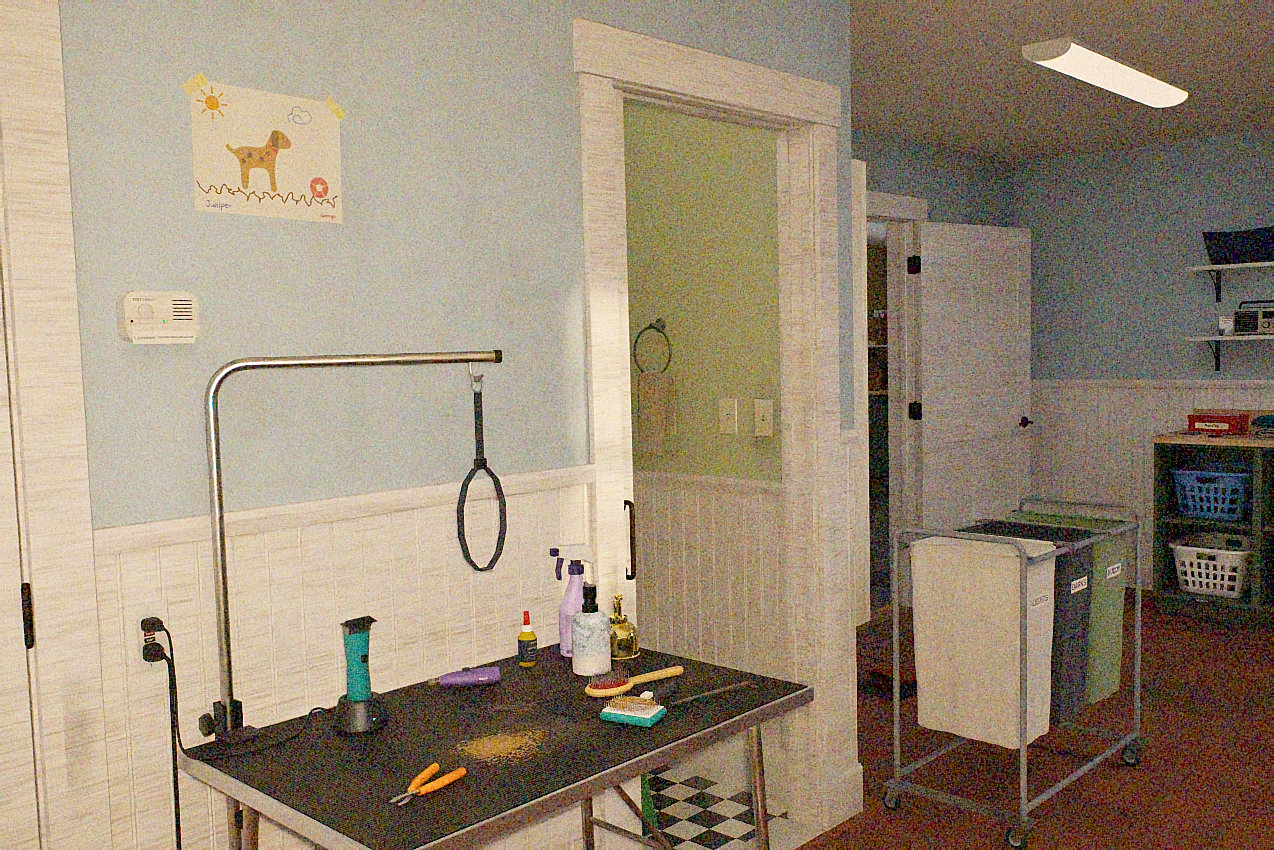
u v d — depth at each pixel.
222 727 1.879
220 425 1.912
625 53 2.557
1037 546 3.303
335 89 2.049
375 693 1.923
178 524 1.845
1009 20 3.598
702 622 3.683
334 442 2.073
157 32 1.812
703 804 3.497
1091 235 6.336
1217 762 3.729
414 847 1.437
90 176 1.745
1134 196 6.161
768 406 3.427
